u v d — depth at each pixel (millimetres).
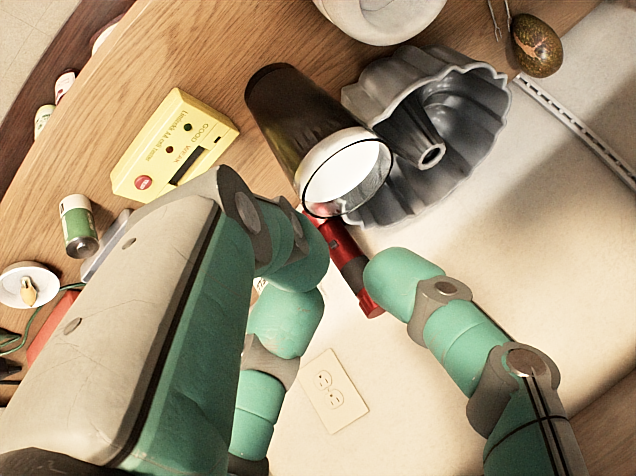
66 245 324
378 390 611
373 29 283
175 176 384
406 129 448
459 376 88
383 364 616
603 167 506
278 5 312
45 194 332
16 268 354
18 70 885
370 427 602
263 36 331
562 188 533
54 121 292
